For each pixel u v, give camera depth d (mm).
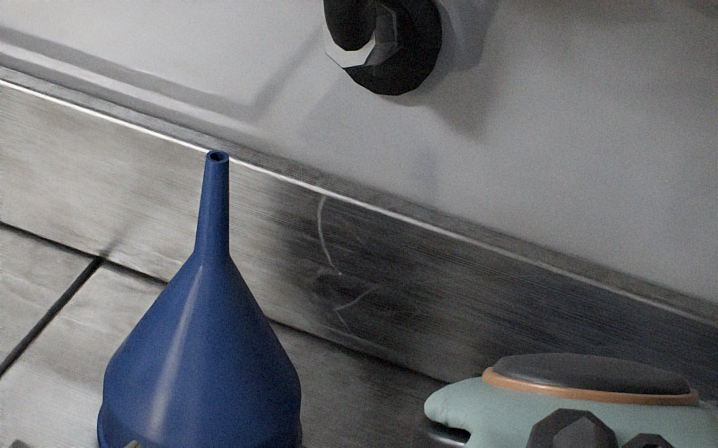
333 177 902
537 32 840
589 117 847
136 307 933
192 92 919
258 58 898
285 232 911
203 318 818
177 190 925
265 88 903
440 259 884
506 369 280
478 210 886
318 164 909
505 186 876
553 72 845
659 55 823
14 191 962
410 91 875
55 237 964
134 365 831
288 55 892
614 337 866
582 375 273
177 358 819
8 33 946
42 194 956
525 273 871
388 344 914
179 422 818
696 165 837
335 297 915
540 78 848
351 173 904
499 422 264
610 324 864
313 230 904
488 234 878
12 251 958
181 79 919
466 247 877
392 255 893
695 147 833
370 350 919
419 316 901
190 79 917
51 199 955
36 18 936
